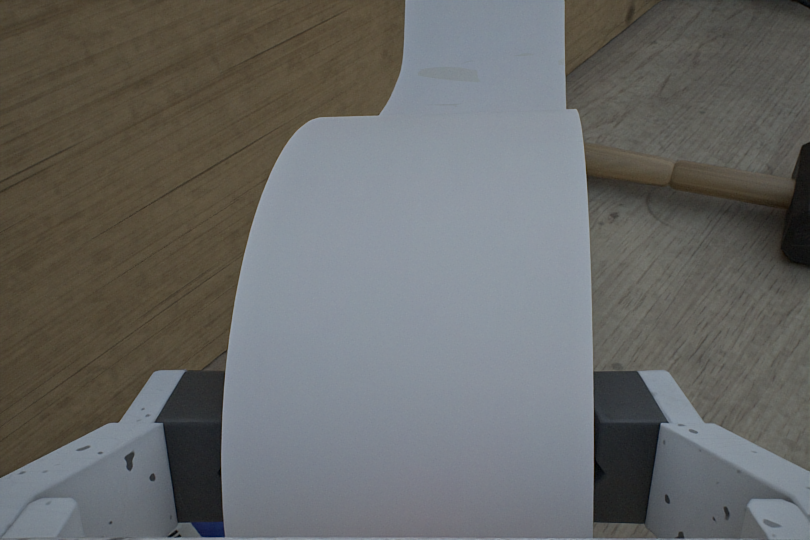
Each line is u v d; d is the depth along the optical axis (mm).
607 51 713
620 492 101
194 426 97
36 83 272
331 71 404
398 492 91
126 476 92
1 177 276
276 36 361
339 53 404
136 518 95
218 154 360
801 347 408
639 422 96
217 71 339
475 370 91
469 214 100
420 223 101
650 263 469
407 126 122
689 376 396
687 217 504
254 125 372
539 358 90
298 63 381
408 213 102
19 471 85
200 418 98
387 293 96
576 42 661
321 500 94
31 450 338
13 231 288
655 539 65
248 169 381
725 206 511
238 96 356
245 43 346
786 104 616
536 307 92
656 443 98
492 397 90
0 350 304
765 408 377
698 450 91
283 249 102
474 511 90
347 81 419
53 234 303
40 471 85
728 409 378
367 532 93
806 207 440
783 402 379
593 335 422
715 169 496
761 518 77
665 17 770
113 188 318
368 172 109
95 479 88
